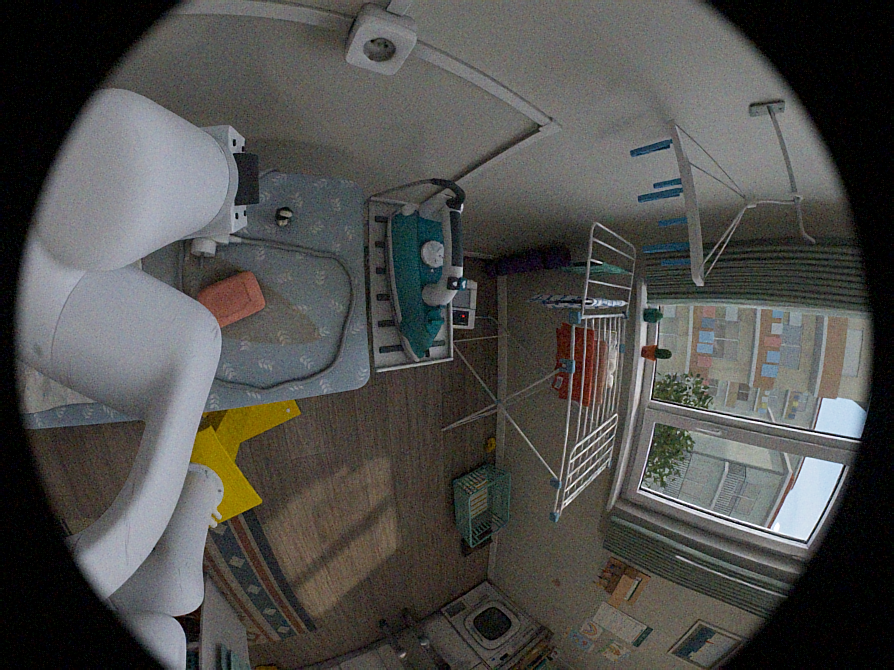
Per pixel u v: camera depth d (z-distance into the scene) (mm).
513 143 469
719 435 778
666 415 1038
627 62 207
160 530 60
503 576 2047
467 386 1792
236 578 939
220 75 192
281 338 366
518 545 1870
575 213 873
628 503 1185
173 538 206
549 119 371
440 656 1233
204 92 208
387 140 458
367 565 1445
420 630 1460
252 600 974
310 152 460
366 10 154
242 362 335
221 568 896
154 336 77
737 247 630
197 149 74
